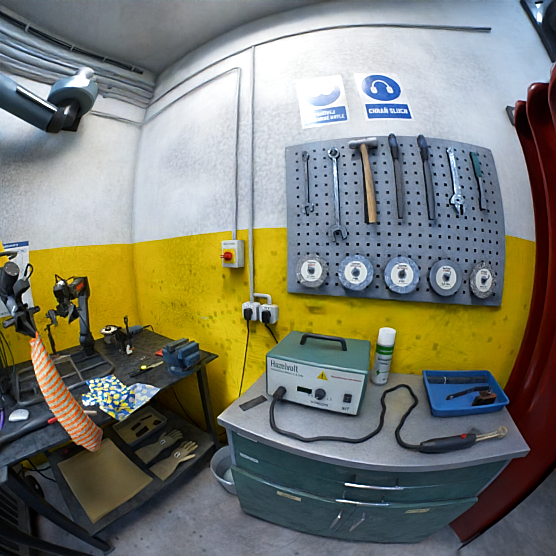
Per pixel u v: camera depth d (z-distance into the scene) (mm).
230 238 976
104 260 1214
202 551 359
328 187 725
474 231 494
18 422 222
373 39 446
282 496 490
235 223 927
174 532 447
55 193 795
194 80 966
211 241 1032
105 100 864
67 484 355
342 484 402
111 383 670
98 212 1124
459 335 570
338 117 663
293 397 576
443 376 574
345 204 707
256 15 613
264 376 755
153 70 1078
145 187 1269
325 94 660
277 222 857
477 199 464
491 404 307
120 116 1026
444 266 554
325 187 731
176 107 1060
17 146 392
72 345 983
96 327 1165
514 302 424
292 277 844
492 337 490
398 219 629
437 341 617
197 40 831
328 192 729
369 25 401
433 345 625
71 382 593
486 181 423
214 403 1220
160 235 1228
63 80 344
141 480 647
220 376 1145
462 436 263
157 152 1178
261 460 522
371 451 368
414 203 592
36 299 754
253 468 549
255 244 919
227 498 785
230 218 961
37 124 387
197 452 964
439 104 441
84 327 829
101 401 541
